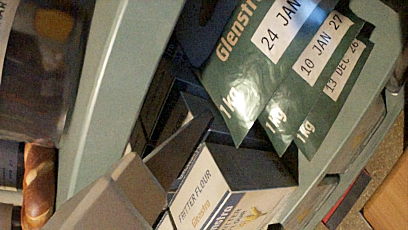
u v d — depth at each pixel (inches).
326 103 13.45
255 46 9.39
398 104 23.20
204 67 11.00
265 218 16.40
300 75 11.32
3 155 10.78
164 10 3.97
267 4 8.85
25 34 4.44
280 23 8.83
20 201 24.93
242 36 9.56
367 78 13.43
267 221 17.17
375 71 13.04
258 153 16.21
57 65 4.93
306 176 15.97
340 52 10.53
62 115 5.38
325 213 28.63
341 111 14.63
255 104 10.10
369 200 4.52
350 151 22.27
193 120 3.50
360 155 26.27
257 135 18.34
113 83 4.22
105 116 4.50
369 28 13.55
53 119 5.27
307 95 11.50
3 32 4.00
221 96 10.61
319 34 10.62
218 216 11.84
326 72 10.94
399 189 3.98
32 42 4.57
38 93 4.78
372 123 21.67
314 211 27.95
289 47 9.01
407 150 4.00
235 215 12.95
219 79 10.45
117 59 4.01
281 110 12.08
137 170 2.43
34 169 6.82
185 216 13.34
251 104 10.15
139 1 3.66
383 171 26.73
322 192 24.55
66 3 5.67
